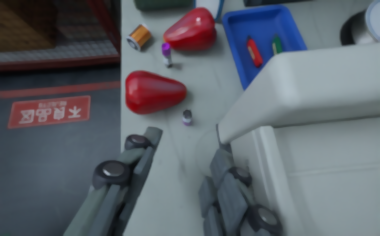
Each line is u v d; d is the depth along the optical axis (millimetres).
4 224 838
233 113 152
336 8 319
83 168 918
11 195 875
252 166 121
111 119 1005
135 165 88
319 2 323
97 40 1051
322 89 76
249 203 88
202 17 230
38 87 1059
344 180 106
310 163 108
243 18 291
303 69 79
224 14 283
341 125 117
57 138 965
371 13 269
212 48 288
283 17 290
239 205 83
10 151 940
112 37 832
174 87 220
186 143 238
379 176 107
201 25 231
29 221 842
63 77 1084
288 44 284
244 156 134
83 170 915
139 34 263
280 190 92
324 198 102
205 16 230
